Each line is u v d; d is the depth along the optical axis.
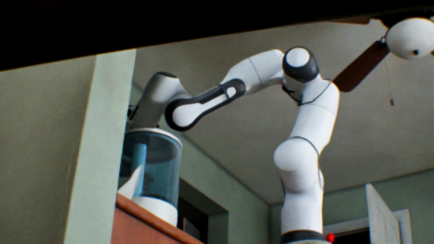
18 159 1.138
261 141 4.285
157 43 0.504
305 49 1.652
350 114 3.914
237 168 4.682
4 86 1.321
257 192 5.071
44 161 1.084
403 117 3.916
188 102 1.667
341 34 3.198
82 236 0.987
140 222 1.219
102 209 1.054
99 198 1.055
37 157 1.103
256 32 3.225
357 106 3.824
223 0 0.506
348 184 4.872
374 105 3.803
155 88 1.727
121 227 1.158
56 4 0.517
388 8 0.450
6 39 0.564
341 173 4.695
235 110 3.934
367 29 3.146
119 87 1.202
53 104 1.162
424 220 4.395
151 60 3.490
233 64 3.491
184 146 4.235
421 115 3.882
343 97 3.740
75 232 0.974
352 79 3.055
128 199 1.180
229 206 4.612
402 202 4.584
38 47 0.555
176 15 0.523
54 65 1.236
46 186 1.043
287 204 1.493
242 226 4.723
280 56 1.736
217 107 1.689
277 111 3.922
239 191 4.838
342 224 4.782
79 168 1.028
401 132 4.092
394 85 3.593
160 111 1.759
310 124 1.573
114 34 0.532
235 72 1.723
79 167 1.028
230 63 3.484
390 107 3.815
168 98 1.751
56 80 1.201
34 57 0.532
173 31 0.496
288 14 0.470
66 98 1.146
